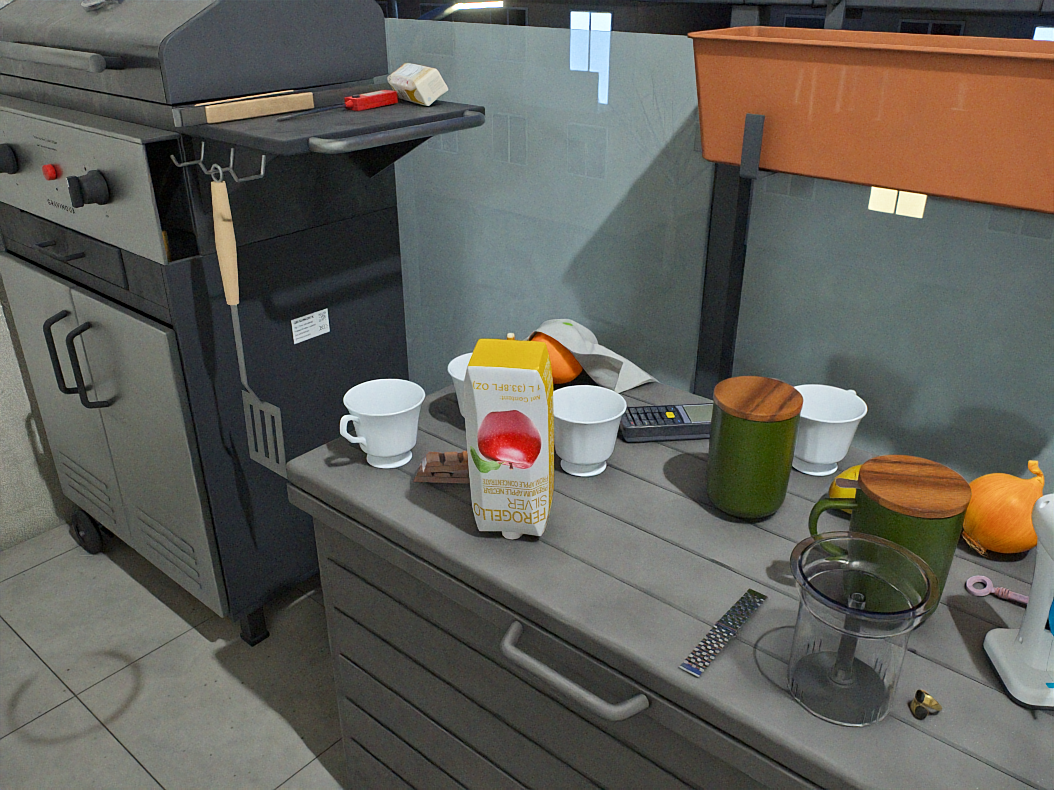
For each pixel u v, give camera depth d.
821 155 1.000
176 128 1.145
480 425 0.786
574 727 0.834
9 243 1.530
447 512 0.911
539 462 0.807
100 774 1.290
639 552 0.850
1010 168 0.879
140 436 1.396
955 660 0.719
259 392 1.360
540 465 0.810
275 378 1.376
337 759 1.314
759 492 0.864
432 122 1.113
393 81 1.251
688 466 0.993
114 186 1.195
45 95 1.361
